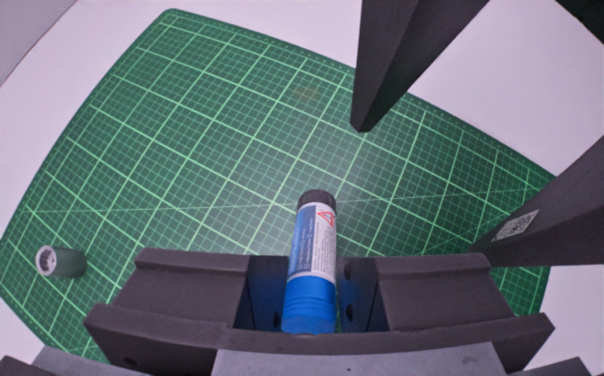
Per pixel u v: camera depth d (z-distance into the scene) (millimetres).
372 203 284
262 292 72
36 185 273
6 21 281
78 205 269
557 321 251
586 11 63
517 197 292
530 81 351
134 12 362
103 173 282
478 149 308
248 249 266
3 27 281
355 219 278
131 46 337
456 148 306
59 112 307
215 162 290
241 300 52
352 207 282
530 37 383
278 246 268
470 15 83
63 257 218
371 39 77
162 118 304
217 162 290
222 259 57
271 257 89
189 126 301
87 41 344
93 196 273
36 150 289
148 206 274
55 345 222
